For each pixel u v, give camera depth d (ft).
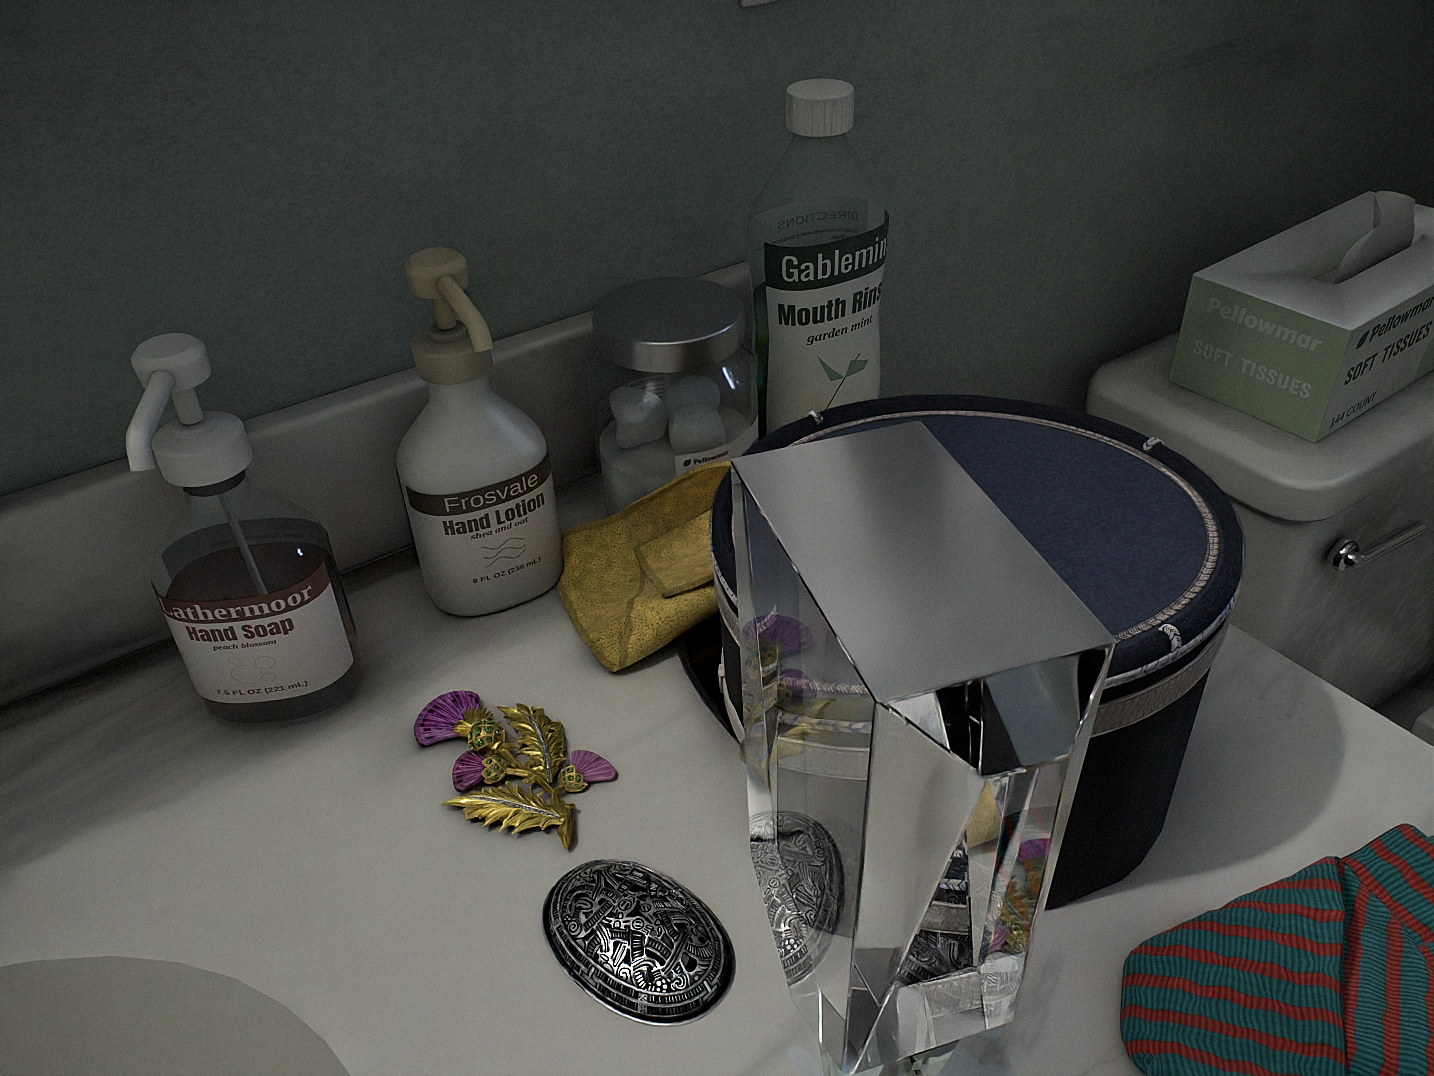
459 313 1.520
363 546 1.962
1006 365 2.862
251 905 1.444
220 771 1.620
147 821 1.555
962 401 1.678
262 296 1.738
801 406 2.067
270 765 1.626
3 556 1.635
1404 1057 1.200
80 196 1.542
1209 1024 1.242
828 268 1.924
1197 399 2.789
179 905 1.448
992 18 2.297
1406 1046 1.208
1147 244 2.955
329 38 1.621
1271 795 1.530
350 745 1.650
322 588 1.597
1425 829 1.481
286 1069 1.405
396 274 1.841
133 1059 1.487
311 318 1.796
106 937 1.419
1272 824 1.493
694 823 1.520
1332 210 2.952
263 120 1.623
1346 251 2.828
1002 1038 1.276
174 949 1.405
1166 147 2.809
